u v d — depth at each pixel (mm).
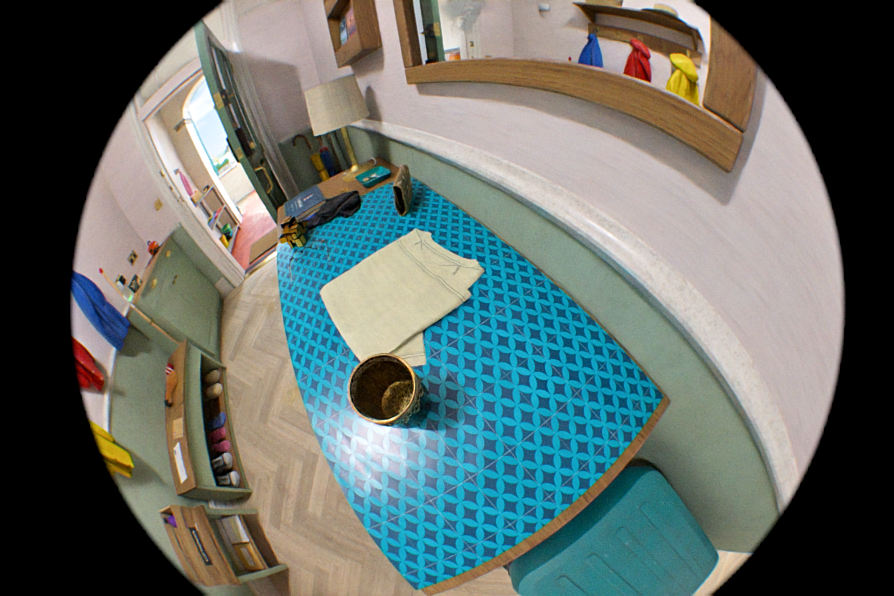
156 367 643
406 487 260
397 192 534
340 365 370
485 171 388
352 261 505
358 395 261
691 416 239
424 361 363
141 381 449
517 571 223
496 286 432
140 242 624
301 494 800
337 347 389
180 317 900
